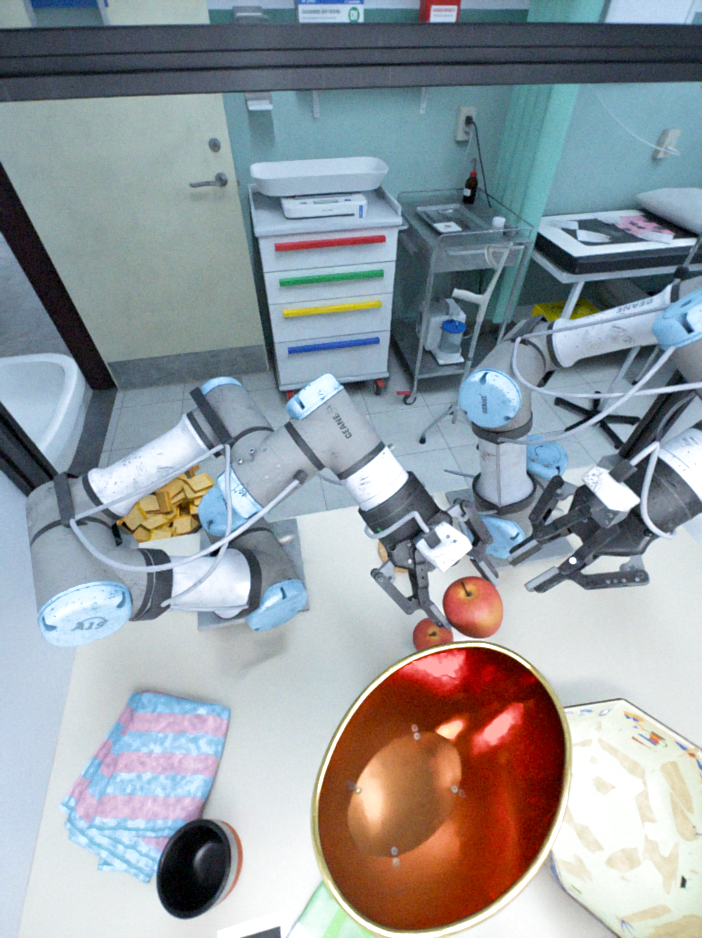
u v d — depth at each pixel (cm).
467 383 50.1
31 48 30.0
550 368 54.7
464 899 30.7
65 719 62.5
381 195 184.7
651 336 45.5
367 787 56.0
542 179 177.6
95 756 59.0
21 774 52.6
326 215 166.1
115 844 51.0
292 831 54.0
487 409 50.5
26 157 155.8
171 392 237.8
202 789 53.4
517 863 30.8
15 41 29.6
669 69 39.0
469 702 49.0
